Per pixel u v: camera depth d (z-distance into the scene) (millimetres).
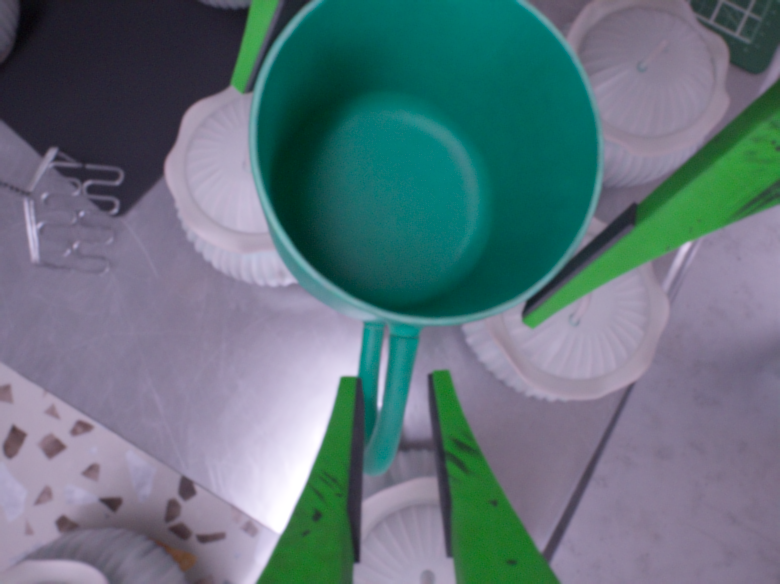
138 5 495
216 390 452
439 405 109
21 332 457
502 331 355
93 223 470
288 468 444
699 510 507
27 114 480
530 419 451
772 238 544
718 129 487
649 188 479
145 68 486
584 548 502
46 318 459
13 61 486
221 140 354
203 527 435
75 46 489
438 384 115
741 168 105
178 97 483
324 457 97
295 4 129
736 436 517
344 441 101
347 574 81
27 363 454
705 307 534
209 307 461
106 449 443
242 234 363
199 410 450
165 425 448
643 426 517
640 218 120
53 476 439
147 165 474
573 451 448
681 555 502
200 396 451
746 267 539
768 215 547
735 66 496
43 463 441
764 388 523
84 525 434
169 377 453
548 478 445
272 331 459
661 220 117
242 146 352
